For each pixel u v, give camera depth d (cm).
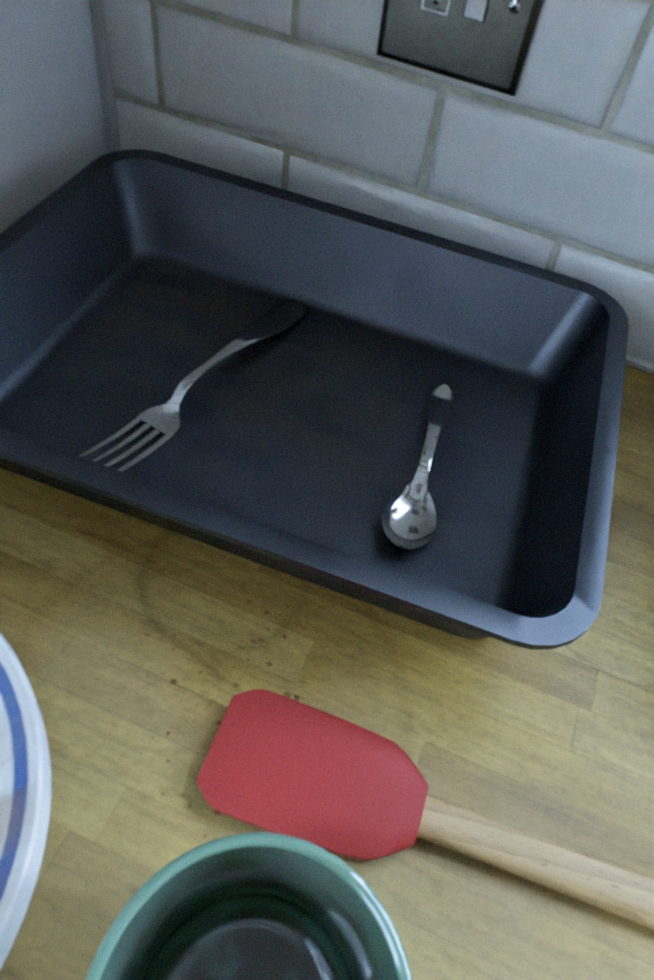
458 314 46.3
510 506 39.6
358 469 39.8
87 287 45.2
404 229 45.1
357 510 38.0
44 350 42.2
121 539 35.1
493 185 44.2
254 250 47.9
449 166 44.4
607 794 30.3
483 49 38.4
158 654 31.6
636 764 31.3
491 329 46.2
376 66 42.2
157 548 35.0
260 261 48.2
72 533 34.9
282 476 38.8
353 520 37.5
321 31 41.6
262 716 29.5
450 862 27.8
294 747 28.8
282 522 36.9
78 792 27.6
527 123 41.1
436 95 42.1
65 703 29.7
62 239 42.4
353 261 46.4
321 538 36.5
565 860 27.6
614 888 27.2
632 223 42.7
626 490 41.7
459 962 25.7
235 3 42.3
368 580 28.3
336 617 33.9
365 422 42.2
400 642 33.5
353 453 40.5
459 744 30.8
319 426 41.5
